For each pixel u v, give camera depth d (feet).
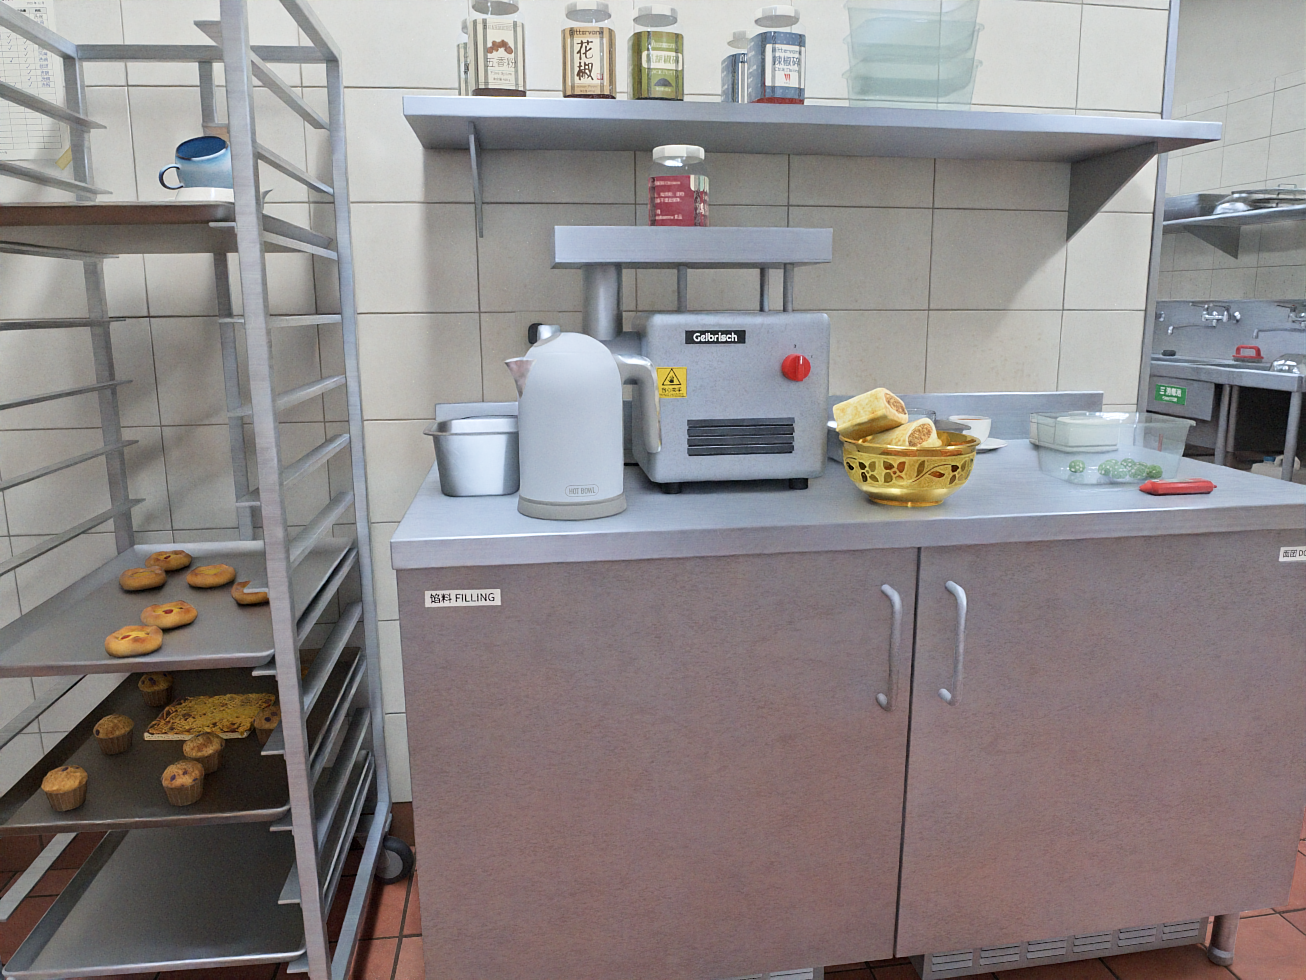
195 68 5.218
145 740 4.684
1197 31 15.178
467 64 4.996
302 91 5.332
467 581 3.824
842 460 5.361
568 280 5.761
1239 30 14.259
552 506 3.980
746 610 4.027
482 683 3.921
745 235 4.257
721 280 5.897
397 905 5.730
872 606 4.110
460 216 5.593
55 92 5.129
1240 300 14.347
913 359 6.186
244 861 4.852
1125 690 4.394
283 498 3.677
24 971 3.882
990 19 5.809
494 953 4.188
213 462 5.670
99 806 4.044
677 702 4.067
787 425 4.499
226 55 3.285
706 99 5.662
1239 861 4.713
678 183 4.332
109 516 5.006
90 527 4.765
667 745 4.102
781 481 4.853
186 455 5.638
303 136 5.377
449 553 3.724
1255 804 4.653
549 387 3.889
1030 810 4.452
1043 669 4.303
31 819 3.928
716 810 4.202
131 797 4.125
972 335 6.212
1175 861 4.649
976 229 6.070
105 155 5.239
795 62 4.877
